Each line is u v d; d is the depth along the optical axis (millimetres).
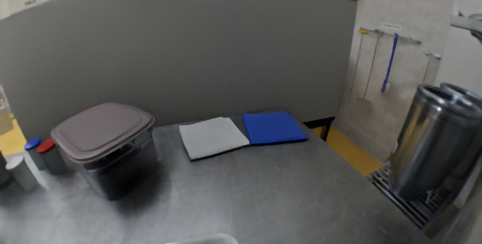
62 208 272
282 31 629
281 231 278
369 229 264
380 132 1691
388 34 1344
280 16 599
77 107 501
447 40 902
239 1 533
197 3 497
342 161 424
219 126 542
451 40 872
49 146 321
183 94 622
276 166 414
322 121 935
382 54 1505
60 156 406
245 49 619
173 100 619
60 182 328
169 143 483
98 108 389
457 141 528
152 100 592
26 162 364
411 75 1273
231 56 615
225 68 629
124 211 294
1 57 313
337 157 438
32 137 466
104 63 480
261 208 318
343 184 360
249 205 324
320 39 694
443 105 539
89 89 494
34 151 411
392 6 1257
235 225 288
